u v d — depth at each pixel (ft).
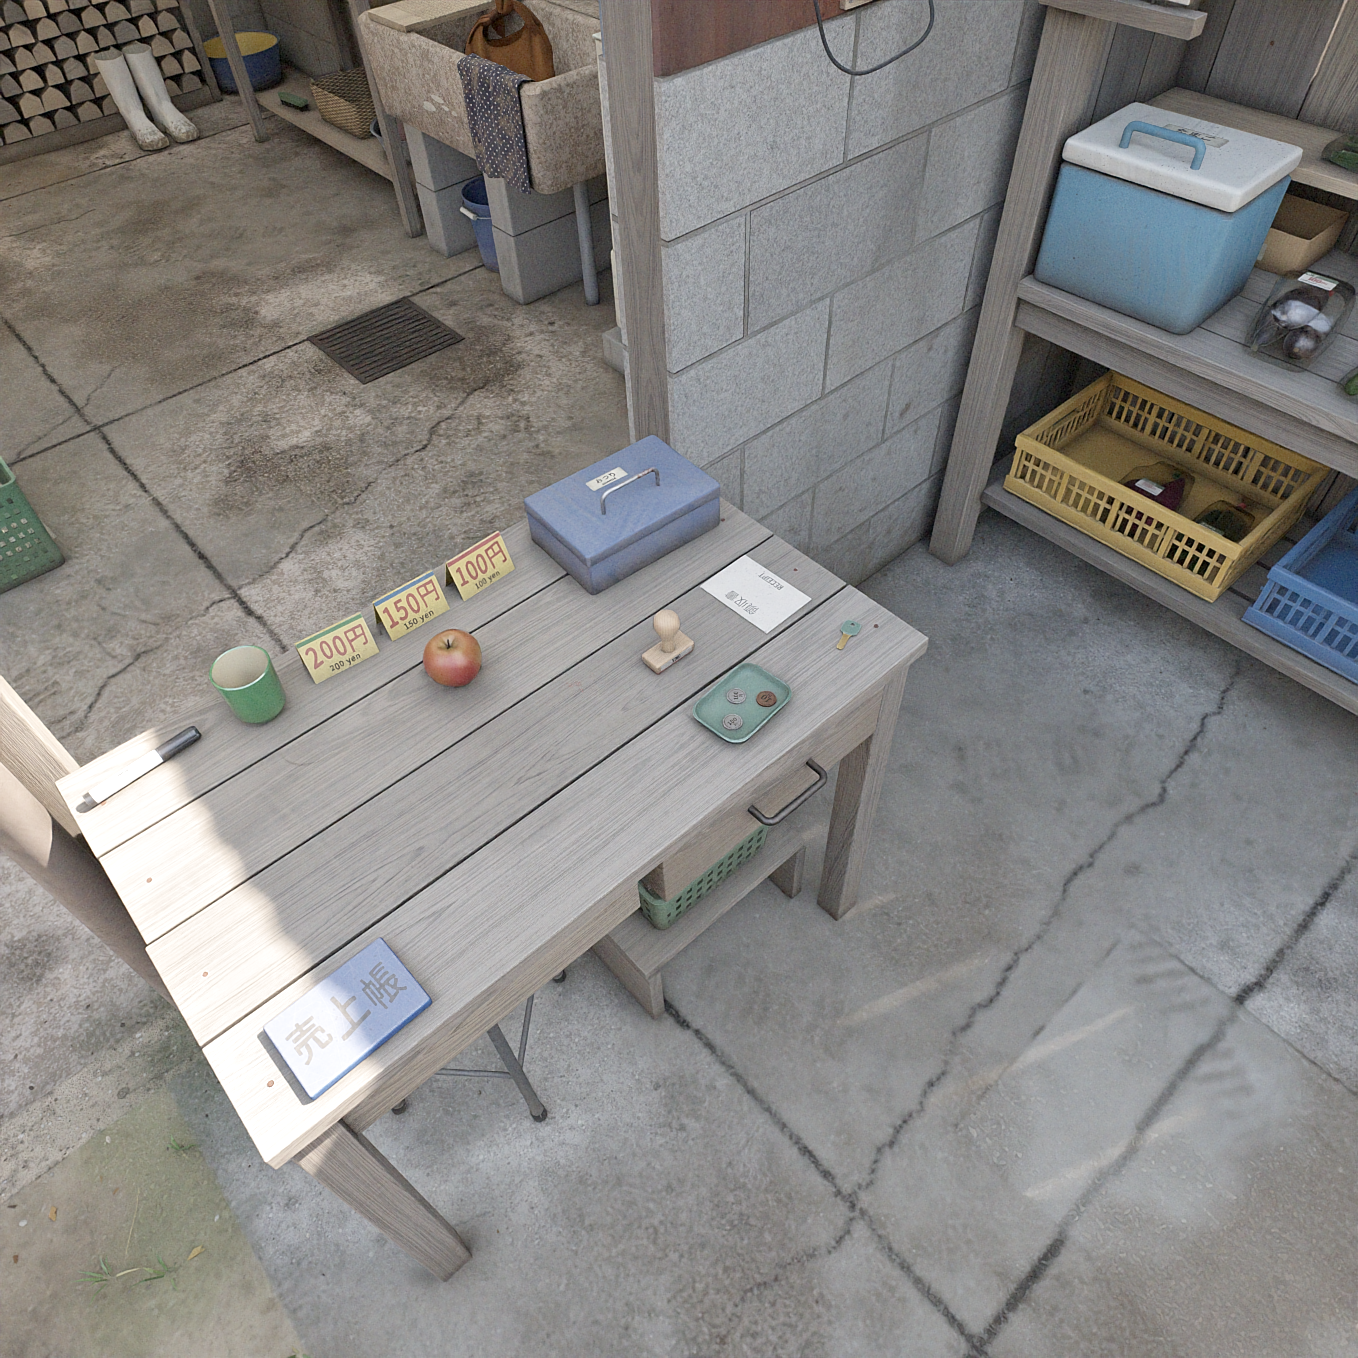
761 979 5.510
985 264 6.142
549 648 4.006
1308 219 5.885
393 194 12.277
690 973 5.547
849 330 5.560
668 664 3.889
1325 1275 4.507
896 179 5.086
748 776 3.566
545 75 9.309
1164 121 5.296
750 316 4.921
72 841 3.784
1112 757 6.409
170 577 7.829
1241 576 6.529
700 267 4.495
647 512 4.180
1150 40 5.651
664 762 3.619
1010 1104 5.034
